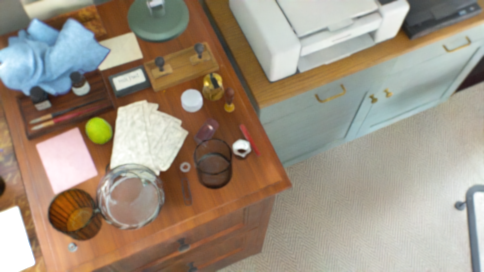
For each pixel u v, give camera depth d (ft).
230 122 3.987
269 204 4.297
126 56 4.229
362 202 6.470
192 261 5.064
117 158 3.666
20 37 4.167
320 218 6.359
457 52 5.429
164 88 4.096
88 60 4.180
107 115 3.981
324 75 4.523
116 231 3.571
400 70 5.188
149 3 4.168
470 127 7.006
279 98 4.408
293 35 4.119
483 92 7.269
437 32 4.777
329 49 4.499
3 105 4.026
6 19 4.368
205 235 4.393
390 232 6.305
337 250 6.184
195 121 3.981
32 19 4.059
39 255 3.739
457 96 7.226
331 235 6.265
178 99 4.065
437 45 5.013
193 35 4.352
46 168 3.751
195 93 4.000
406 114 6.604
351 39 4.556
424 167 6.715
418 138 6.906
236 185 3.753
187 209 3.659
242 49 4.622
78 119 3.894
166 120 3.885
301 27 4.155
